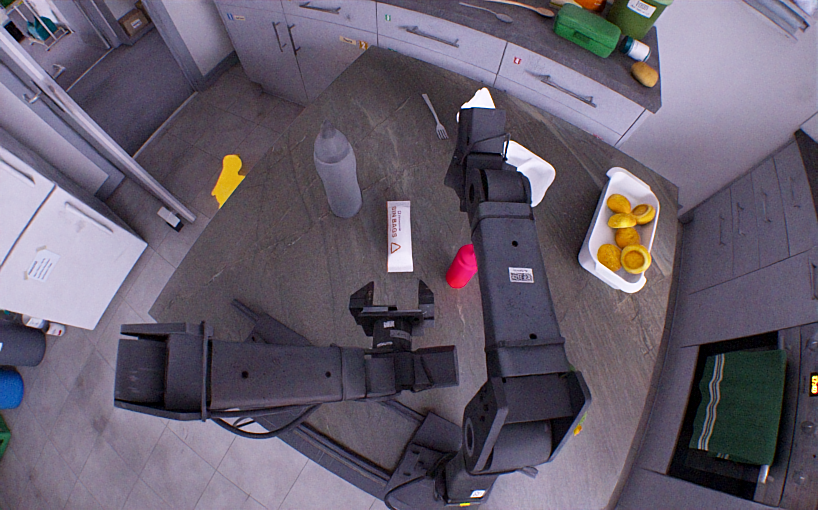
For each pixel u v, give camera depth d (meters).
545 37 0.795
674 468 0.839
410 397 0.609
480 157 0.371
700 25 0.789
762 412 0.578
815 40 0.520
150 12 1.336
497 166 0.374
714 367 0.859
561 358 0.221
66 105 0.708
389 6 0.949
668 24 0.870
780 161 0.863
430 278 0.703
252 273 0.705
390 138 0.849
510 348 0.229
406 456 0.534
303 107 1.871
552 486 0.529
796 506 0.368
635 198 0.759
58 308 1.056
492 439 0.212
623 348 0.635
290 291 0.690
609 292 0.687
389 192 0.784
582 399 0.200
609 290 0.688
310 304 0.680
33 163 0.842
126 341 0.225
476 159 0.372
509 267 0.271
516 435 0.234
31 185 0.751
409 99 0.908
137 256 1.434
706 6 0.722
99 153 1.465
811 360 0.520
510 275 0.267
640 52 0.741
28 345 1.152
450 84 0.938
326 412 0.596
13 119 0.926
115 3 2.076
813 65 0.578
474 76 1.053
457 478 0.345
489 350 0.253
